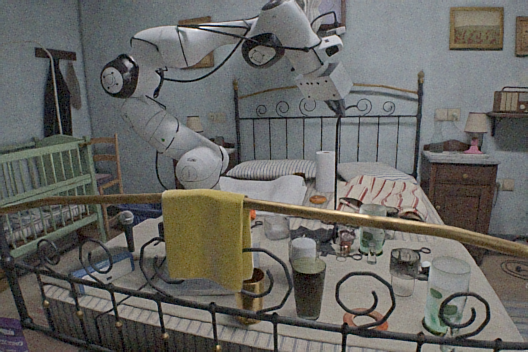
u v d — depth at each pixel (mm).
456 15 1982
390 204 1377
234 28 839
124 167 3105
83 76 2968
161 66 849
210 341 745
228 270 595
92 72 2949
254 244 1162
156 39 793
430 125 2226
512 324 692
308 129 2489
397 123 2289
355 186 1453
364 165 2103
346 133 2413
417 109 2180
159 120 892
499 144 2114
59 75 2522
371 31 2186
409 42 2132
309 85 827
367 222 515
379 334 562
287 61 2408
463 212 1973
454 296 508
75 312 877
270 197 1621
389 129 2316
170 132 891
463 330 691
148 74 874
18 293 884
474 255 2019
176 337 775
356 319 763
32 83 2451
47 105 2520
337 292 569
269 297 870
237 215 569
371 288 892
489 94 2058
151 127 888
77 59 2879
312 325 598
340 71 768
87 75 2974
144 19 2660
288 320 613
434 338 536
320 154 1838
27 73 2398
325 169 1843
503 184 2159
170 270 647
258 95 2538
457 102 2135
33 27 2398
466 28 1984
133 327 813
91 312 854
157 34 794
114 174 3165
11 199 1765
